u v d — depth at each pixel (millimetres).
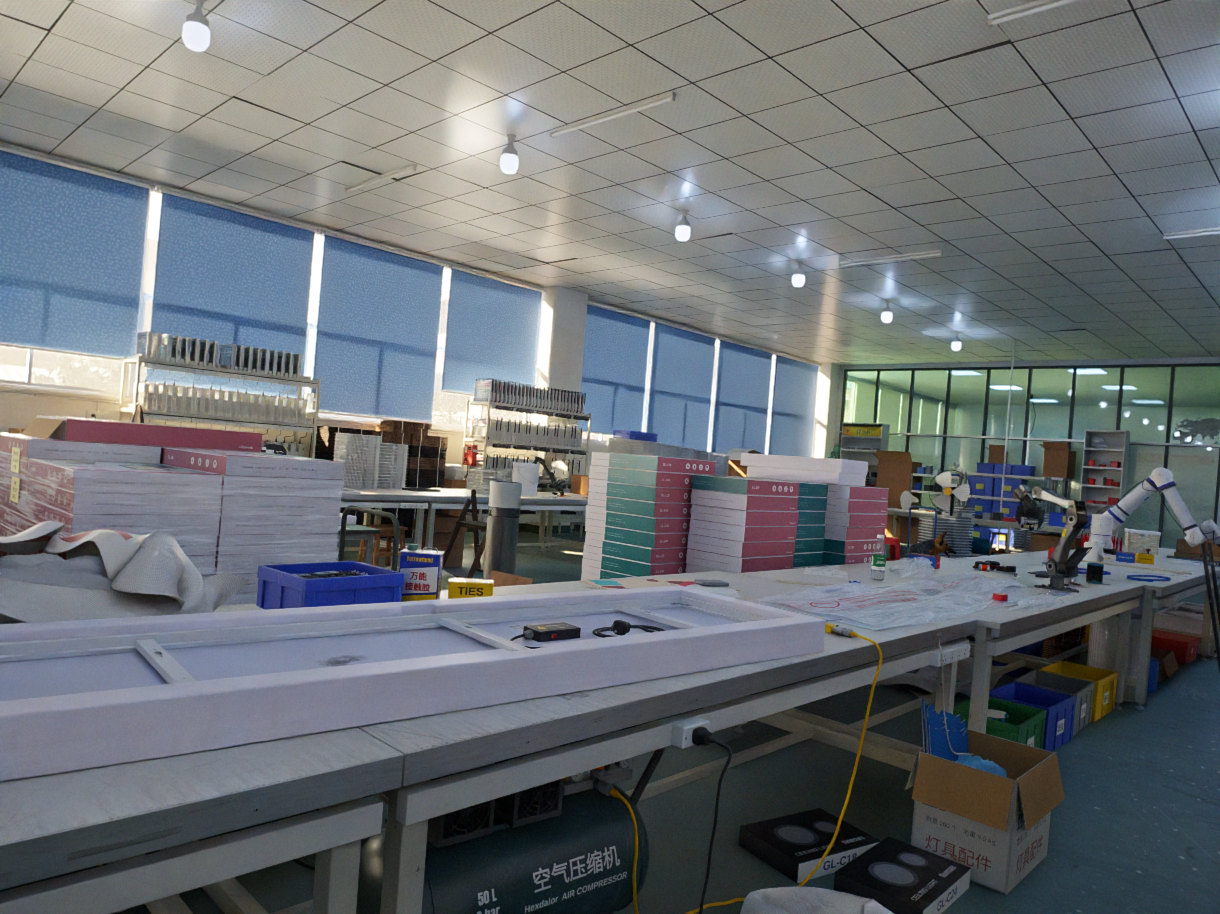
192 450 3566
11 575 1669
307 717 1299
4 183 7540
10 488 3542
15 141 7507
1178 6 4063
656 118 5971
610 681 1720
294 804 1136
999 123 5576
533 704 1563
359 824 1228
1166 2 4039
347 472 7783
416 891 1345
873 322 13089
